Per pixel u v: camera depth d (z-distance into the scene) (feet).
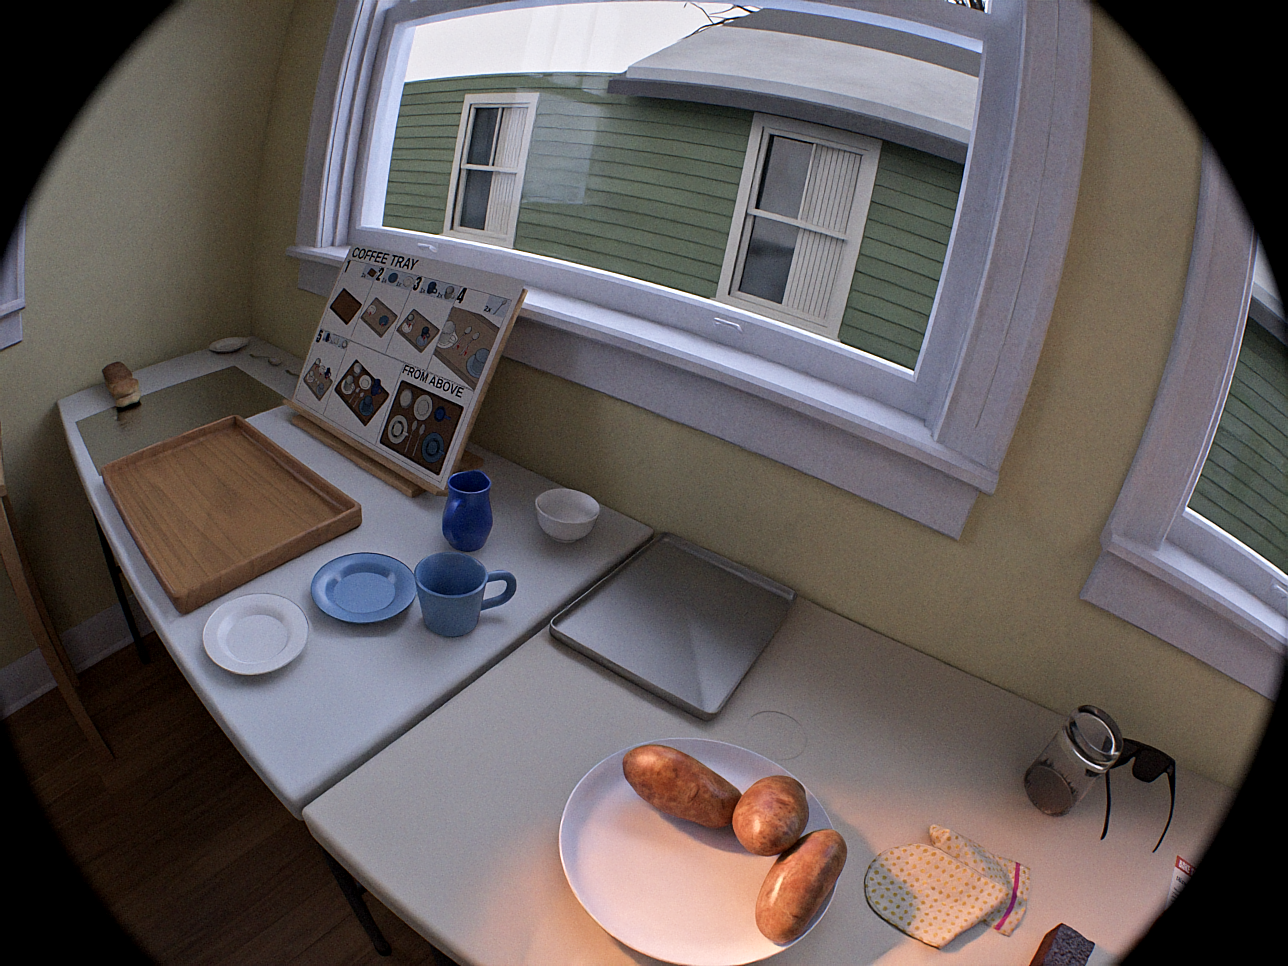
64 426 2.594
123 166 2.635
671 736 1.833
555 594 2.348
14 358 2.389
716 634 2.295
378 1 2.781
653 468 2.819
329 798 1.363
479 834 1.400
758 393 2.286
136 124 2.535
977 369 1.916
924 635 2.382
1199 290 1.281
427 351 2.811
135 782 2.965
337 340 3.104
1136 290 1.494
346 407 3.020
